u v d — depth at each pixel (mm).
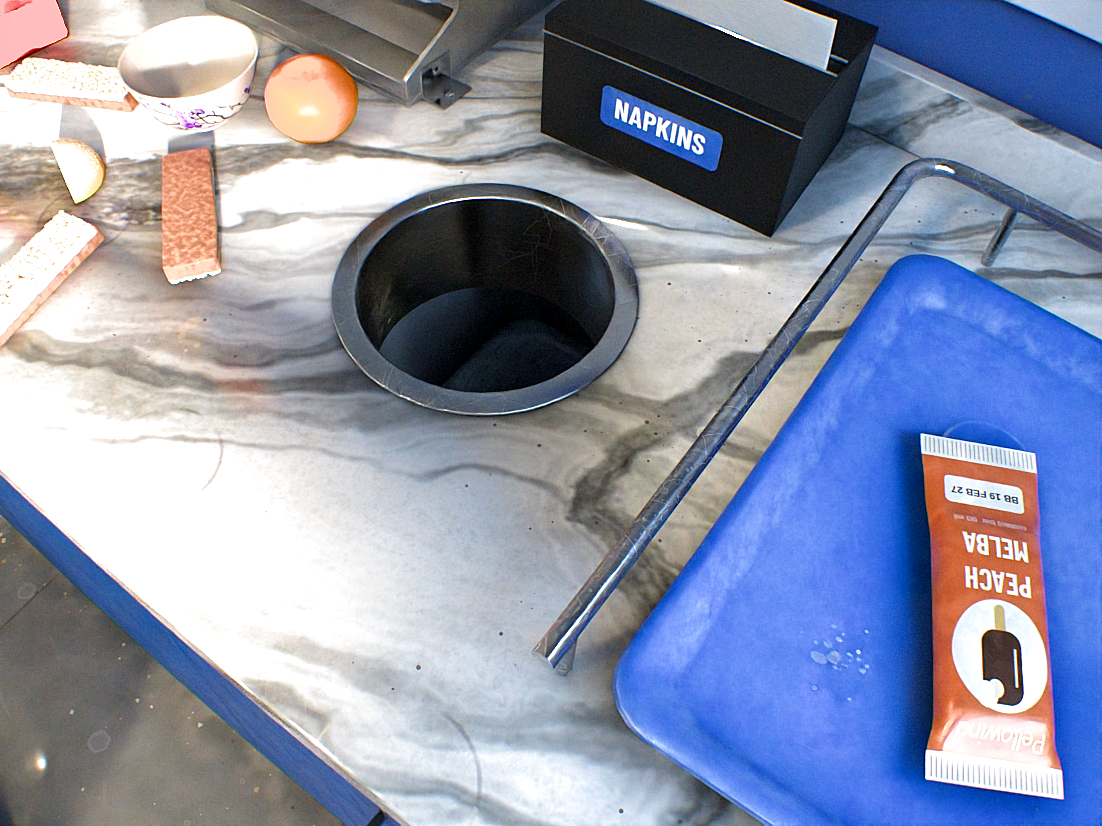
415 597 469
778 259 610
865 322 540
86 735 1280
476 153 657
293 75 624
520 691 444
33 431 515
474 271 685
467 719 435
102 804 1227
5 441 511
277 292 579
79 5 755
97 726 1288
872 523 485
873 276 605
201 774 1259
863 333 536
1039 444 517
